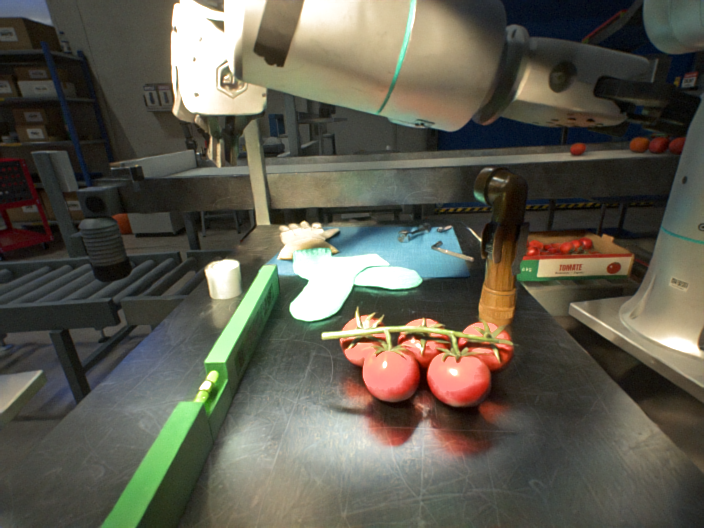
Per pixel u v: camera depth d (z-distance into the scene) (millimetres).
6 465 1322
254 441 346
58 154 1722
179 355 480
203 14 378
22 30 3458
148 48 3865
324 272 676
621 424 349
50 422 1500
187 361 468
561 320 2047
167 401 402
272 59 257
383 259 765
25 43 3494
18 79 3631
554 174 1082
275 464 322
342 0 241
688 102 314
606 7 3585
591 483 296
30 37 3492
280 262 774
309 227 962
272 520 278
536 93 287
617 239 1683
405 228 972
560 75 285
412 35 255
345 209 2556
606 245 1441
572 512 276
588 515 274
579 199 4223
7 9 3959
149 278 1559
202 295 645
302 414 375
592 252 1461
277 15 239
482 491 292
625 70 286
